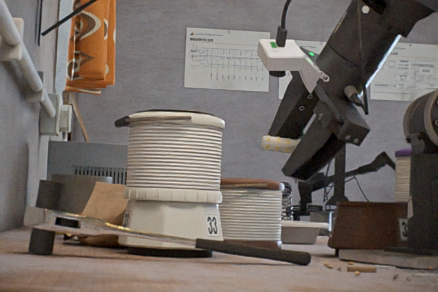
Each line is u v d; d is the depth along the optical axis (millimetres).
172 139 856
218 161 881
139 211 858
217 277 620
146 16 4478
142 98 4418
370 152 4498
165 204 848
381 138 4515
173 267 706
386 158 3658
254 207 1064
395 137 4522
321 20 4570
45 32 1751
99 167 1700
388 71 4564
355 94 890
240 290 526
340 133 868
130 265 706
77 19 2548
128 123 869
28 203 1785
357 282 610
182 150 855
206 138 867
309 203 3750
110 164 1701
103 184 1026
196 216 852
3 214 1325
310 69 900
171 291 503
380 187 4478
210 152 869
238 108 4461
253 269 718
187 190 850
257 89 4480
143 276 601
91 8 2421
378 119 4527
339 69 897
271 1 4559
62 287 493
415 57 4590
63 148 1699
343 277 656
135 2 4483
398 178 1220
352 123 863
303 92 953
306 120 970
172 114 858
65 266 657
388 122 4530
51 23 2206
